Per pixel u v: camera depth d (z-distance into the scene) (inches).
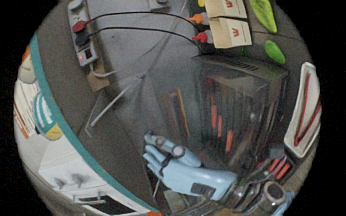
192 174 6.68
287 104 10.45
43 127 6.44
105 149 10.91
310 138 6.36
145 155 9.27
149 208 14.97
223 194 5.98
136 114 22.73
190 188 6.85
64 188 8.70
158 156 7.97
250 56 14.33
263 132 10.66
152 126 25.02
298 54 5.94
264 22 7.54
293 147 9.54
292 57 7.09
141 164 24.36
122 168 12.98
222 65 12.86
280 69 8.80
